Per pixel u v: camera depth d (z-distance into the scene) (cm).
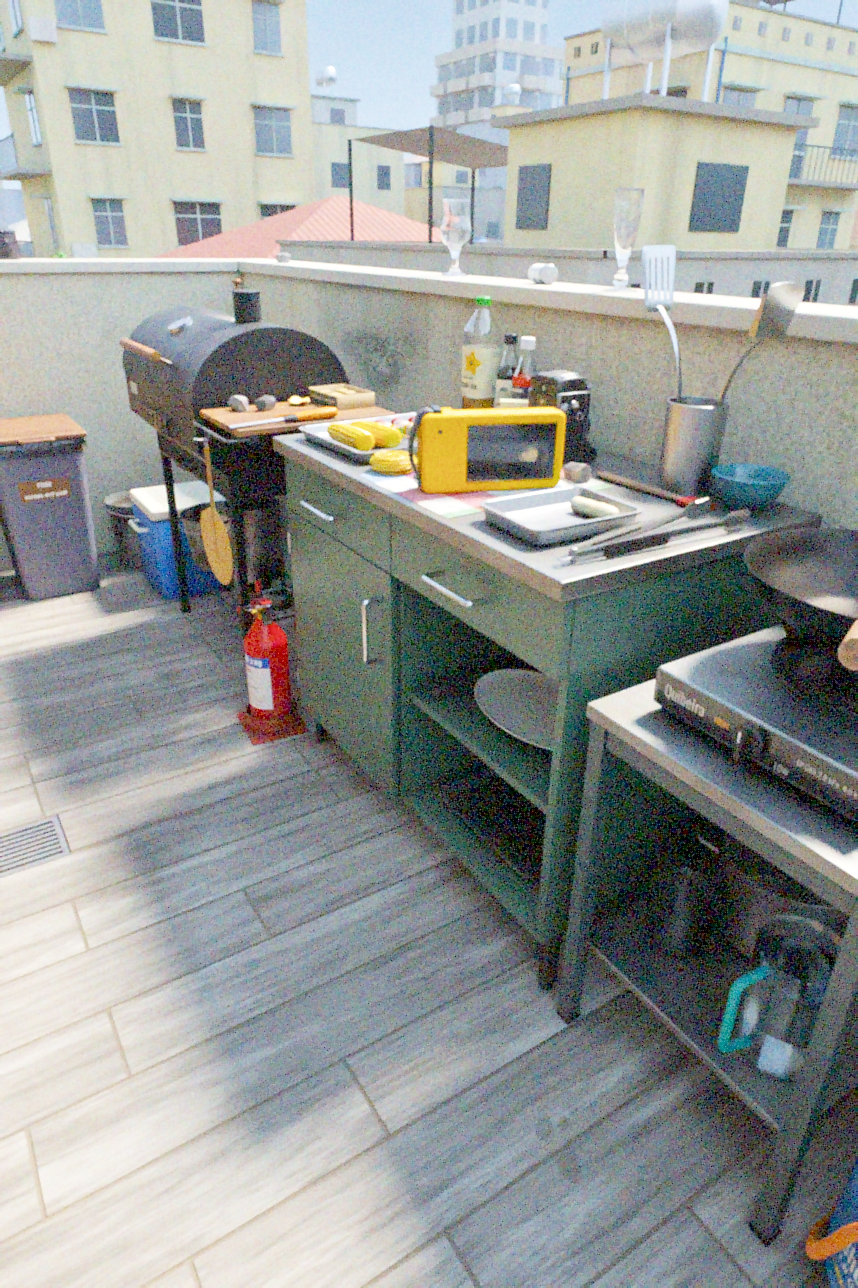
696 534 120.2
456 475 138.6
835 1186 115.3
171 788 195.1
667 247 139.5
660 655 125.1
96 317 300.5
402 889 166.3
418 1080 128.7
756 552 109.9
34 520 280.0
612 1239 108.7
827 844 87.4
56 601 291.9
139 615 282.4
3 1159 116.8
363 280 241.5
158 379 216.8
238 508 213.8
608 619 115.1
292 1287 103.2
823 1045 92.2
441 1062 131.6
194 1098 125.5
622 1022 138.8
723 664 109.1
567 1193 113.9
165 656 255.6
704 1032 116.2
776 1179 103.7
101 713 224.8
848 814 88.7
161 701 231.1
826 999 90.3
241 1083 127.8
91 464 319.0
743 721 98.1
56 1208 111.1
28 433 270.5
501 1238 108.6
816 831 89.3
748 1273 105.4
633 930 133.1
